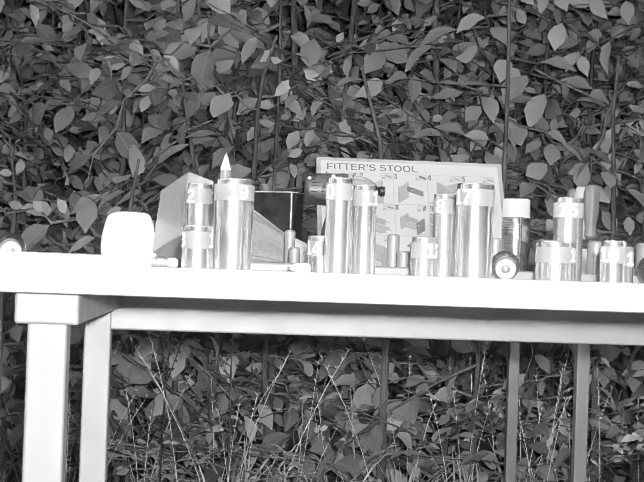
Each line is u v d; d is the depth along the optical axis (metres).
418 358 4.109
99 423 1.361
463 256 0.963
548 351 4.284
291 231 1.282
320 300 0.892
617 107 4.967
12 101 4.493
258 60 4.145
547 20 4.481
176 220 1.288
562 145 3.938
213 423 4.000
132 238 1.319
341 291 0.893
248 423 3.782
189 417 4.522
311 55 4.075
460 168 3.446
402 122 4.135
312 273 0.893
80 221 3.590
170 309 1.371
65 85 4.678
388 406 4.000
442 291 0.898
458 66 5.063
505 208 3.211
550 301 0.903
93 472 1.360
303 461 3.760
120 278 0.882
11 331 3.642
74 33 3.663
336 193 0.951
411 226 3.342
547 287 0.903
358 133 4.260
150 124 5.199
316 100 4.012
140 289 0.883
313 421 4.431
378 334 1.387
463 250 0.963
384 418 3.929
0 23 6.003
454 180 3.425
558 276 1.014
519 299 0.901
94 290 0.880
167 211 1.310
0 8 3.821
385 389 3.923
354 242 1.018
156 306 1.370
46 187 8.284
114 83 4.044
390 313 1.388
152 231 1.328
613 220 3.921
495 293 0.900
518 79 4.047
